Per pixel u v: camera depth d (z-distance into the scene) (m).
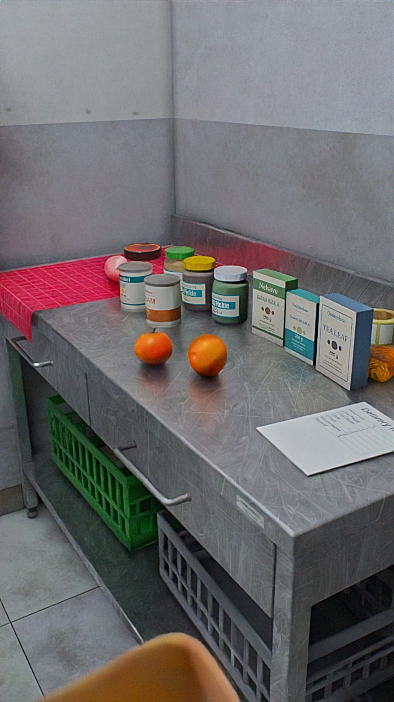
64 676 1.636
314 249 1.648
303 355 1.292
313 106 1.547
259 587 0.940
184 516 1.113
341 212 1.539
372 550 0.986
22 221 1.960
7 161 1.882
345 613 1.502
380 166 1.409
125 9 1.918
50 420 2.054
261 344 1.381
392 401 1.131
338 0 1.415
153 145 2.098
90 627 1.781
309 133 1.576
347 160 1.488
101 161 2.026
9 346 1.987
